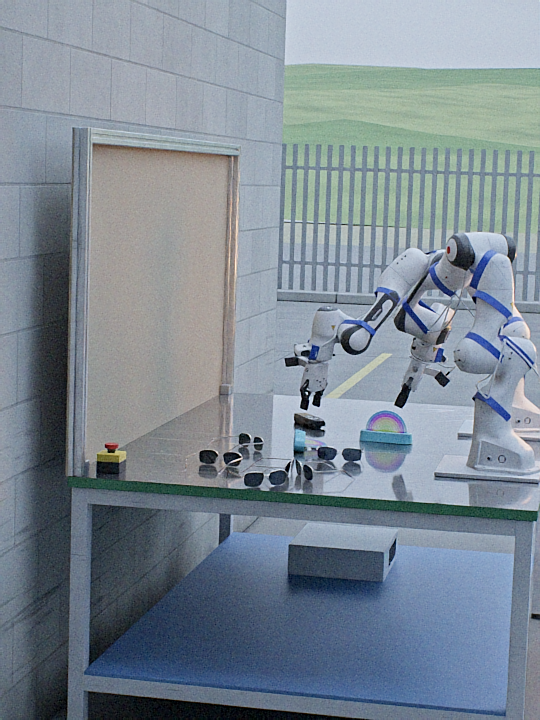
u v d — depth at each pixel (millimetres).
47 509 4688
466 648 4883
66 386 4796
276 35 7539
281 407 5949
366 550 5658
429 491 4432
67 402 4453
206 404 5961
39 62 4412
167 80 5710
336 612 5239
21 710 4563
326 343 5432
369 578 5666
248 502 4389
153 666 4600
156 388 5342
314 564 5701
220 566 5801
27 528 4527
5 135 4192
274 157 7653
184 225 5582
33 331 4485
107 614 5348
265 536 6309
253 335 7406
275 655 4746
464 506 4259
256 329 7465
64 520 4848
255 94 7159
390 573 5783
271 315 7795
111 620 5398
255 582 5590
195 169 5689
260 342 7572
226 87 6604
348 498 4320
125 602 5553
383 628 5070
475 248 4745
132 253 4979
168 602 5291
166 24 5656
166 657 4690
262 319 7588
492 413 4707
